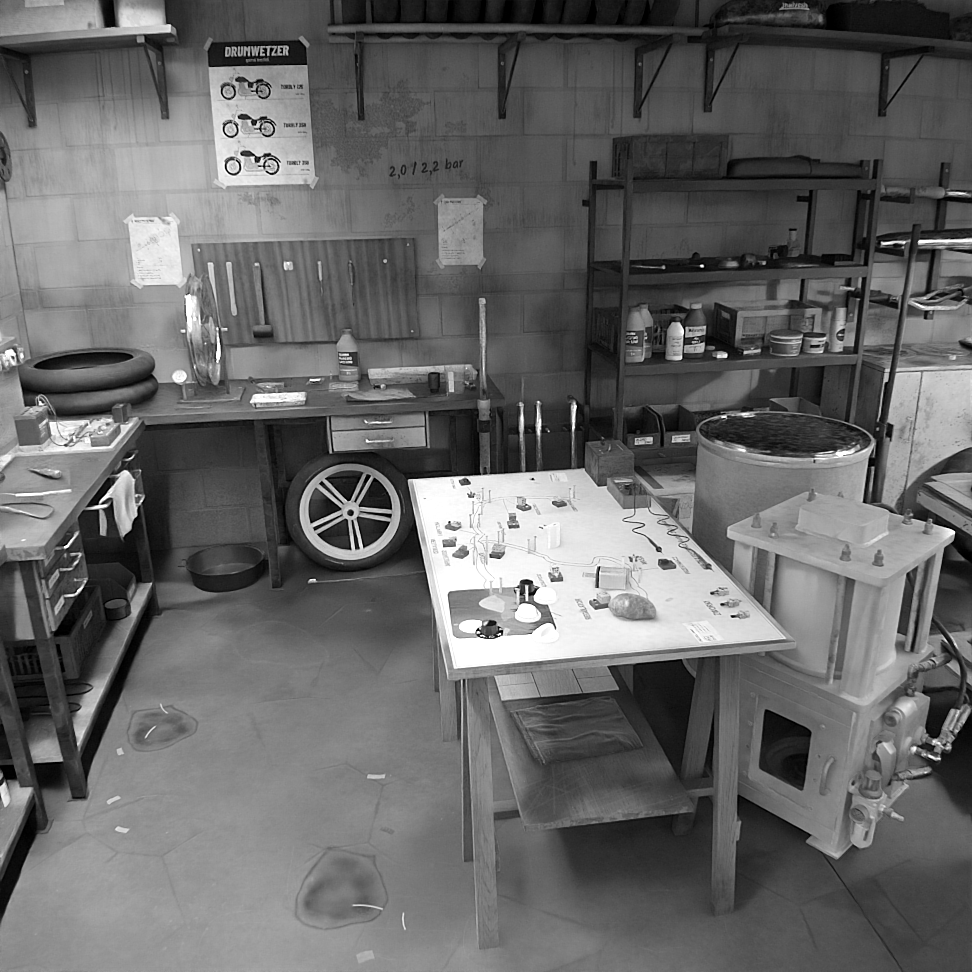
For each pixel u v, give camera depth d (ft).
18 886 7.607
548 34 11.722
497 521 8.555
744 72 13.459
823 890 7.494
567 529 8.336
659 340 13.706
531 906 7.439
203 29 12.203
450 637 6.445
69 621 11.004
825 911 7.268
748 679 8.128
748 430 10.150
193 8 12.089
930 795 8.587
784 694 7.866
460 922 7.290
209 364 13.139
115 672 10.282
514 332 14.298
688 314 12.562
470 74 12.924
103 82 12.236
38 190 12.577
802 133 13.898
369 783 8.975
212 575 12.915
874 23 12.263
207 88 12.472
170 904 7.479
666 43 11.852
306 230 13.317
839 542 7.565
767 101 13.656
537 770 7.556
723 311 14.134
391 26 11.157
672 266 12.740
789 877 7.660
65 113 12.290
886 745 7.612
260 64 12.456
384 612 12.414
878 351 14.232
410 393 12.816
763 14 12.128
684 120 13.578
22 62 11.852
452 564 7.636
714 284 14.523
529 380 14.600
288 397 12.652
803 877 7.652
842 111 13.866
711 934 7.102
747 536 7.756
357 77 12.624
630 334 12.420
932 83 13.904
